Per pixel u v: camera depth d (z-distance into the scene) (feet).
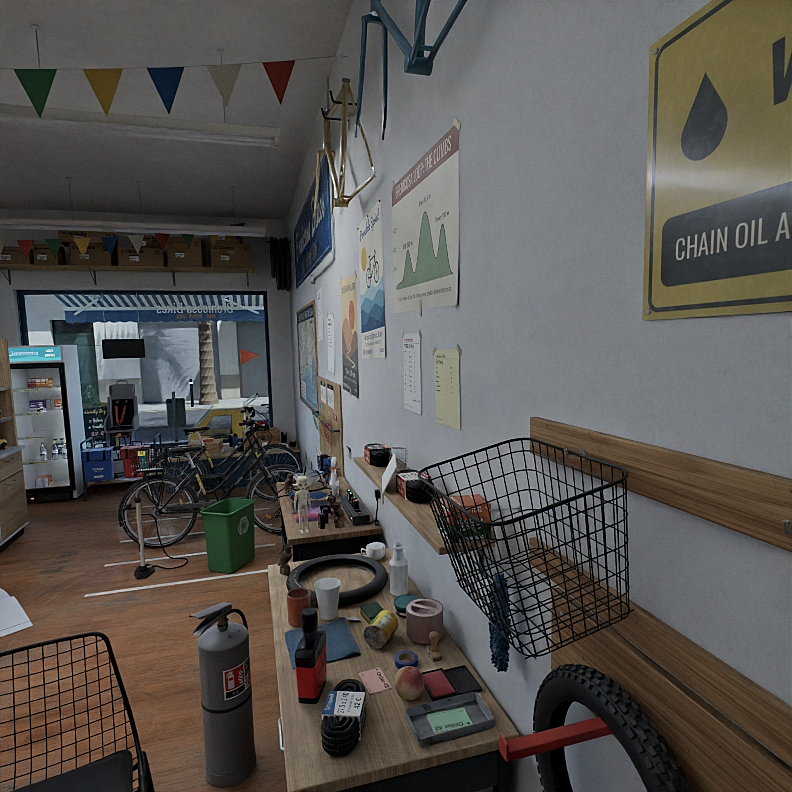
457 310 4.985
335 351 12.071
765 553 2.083
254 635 10.643
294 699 4.578
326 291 12.918
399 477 5.544
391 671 4.936
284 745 4.058
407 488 5.350
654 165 2.516
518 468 3.996
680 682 2.529
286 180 17.762
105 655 10.068
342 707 4.153
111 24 9.007
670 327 2.490
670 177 2.426
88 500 20.452
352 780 3.757
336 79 10.219
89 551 15.278
